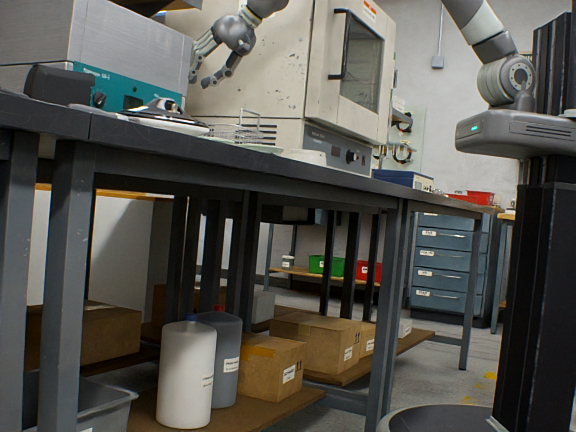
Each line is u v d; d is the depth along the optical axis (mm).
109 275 3328
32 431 1094
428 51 5645
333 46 1687
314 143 1738
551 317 1484
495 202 5245
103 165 875
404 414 1731
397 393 2882
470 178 5456
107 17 1074
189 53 1293
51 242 834
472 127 1492
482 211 3123
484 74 1567
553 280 1482
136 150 941
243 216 2345
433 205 2483
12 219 738
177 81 1268
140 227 3301
